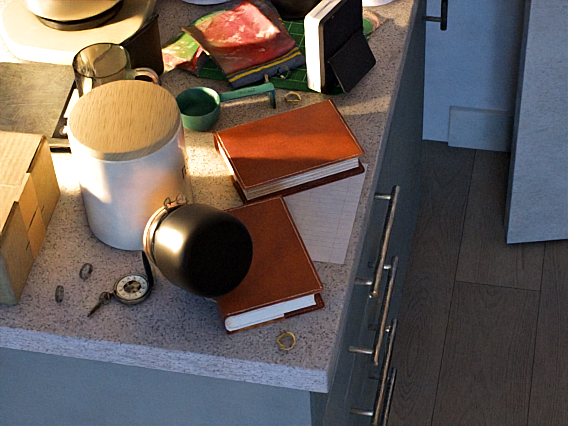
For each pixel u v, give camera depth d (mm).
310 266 1517
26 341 1530
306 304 1509
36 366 1566
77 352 1524
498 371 2566
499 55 2837
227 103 1785
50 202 1634
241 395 1517
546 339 2616
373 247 1952
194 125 1727
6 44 1906
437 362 2590
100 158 1492
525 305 2682
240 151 1663
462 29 2809
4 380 1603
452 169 2980
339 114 1704
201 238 1423
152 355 1496
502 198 2905
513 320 2656
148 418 1594
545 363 2574
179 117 1531
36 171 1574
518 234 2774
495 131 2974
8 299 1537
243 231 1453
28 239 1564
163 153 1506
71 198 1669
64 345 1520
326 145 1662
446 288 2727
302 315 1510
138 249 1592
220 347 1483
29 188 1552
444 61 2881
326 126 1688
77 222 1637
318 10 1712
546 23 2378
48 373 1571
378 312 2130
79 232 1625
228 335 1494
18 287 1542
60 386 1586
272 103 1768
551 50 2423
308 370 1454
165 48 1868
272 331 1495
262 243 1547
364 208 1628
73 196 1671
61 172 1704
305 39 1729
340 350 1710
